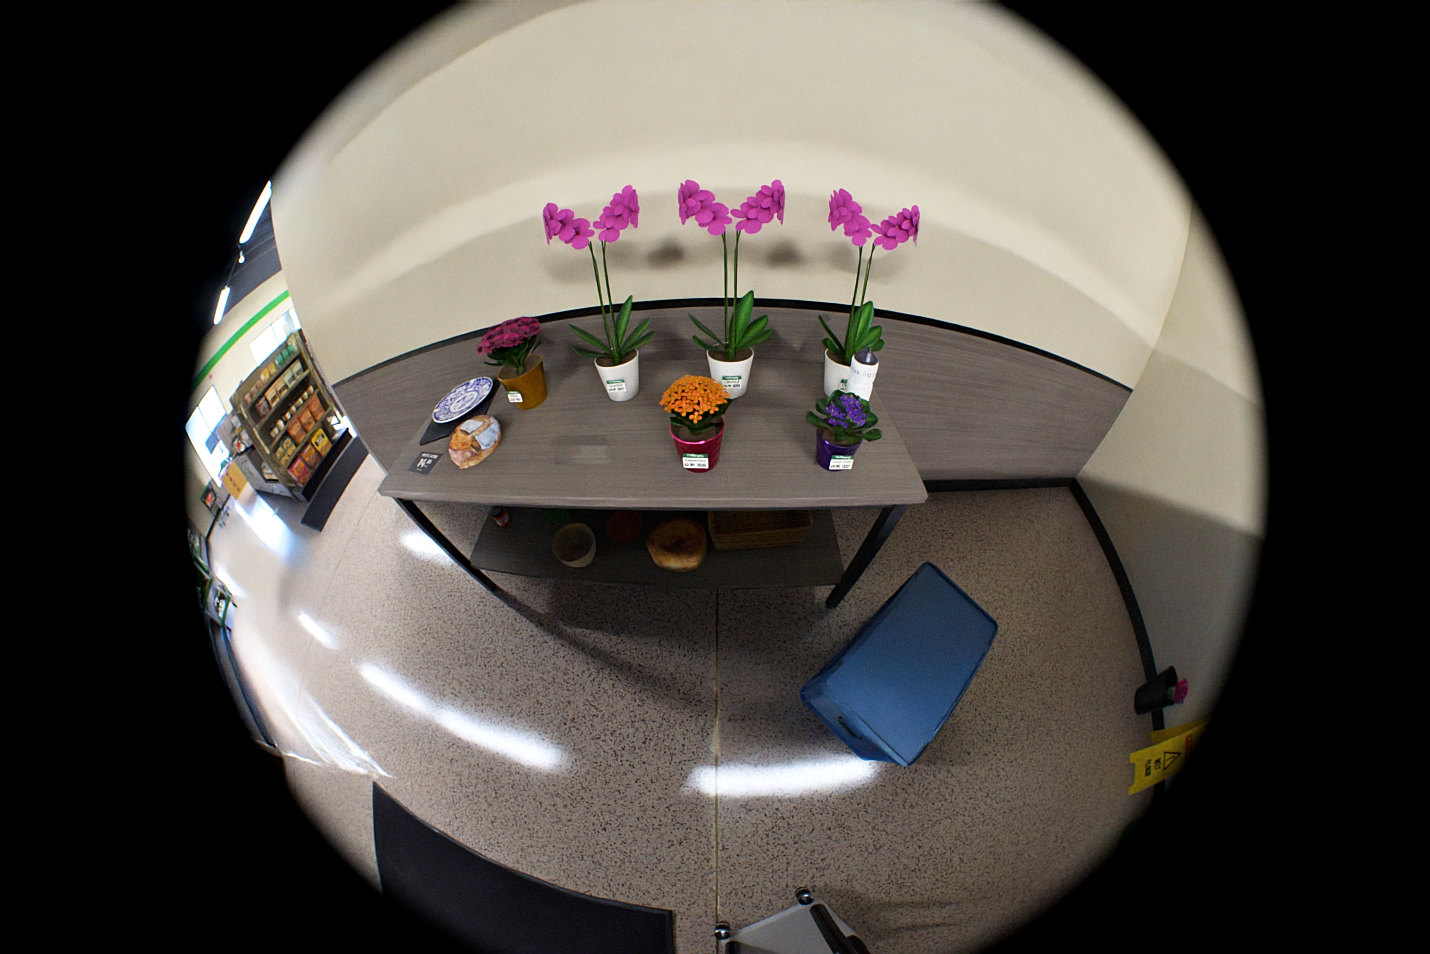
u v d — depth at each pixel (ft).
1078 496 4.994
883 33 0.761
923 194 2.057
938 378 3.646
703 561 3.758
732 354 2.727
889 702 2.328
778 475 2.311
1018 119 0.998
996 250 2.293
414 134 0.992
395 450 4.418
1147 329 2.095
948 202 2.052
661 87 1.432
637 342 2.753
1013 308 2.758
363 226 1.507
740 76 1.373
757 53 1.169
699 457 2.148
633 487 2.235
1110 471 3.971
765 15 0.803
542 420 2.779
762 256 2.734
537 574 3.547
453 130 1.203
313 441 4.964
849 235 1.895
